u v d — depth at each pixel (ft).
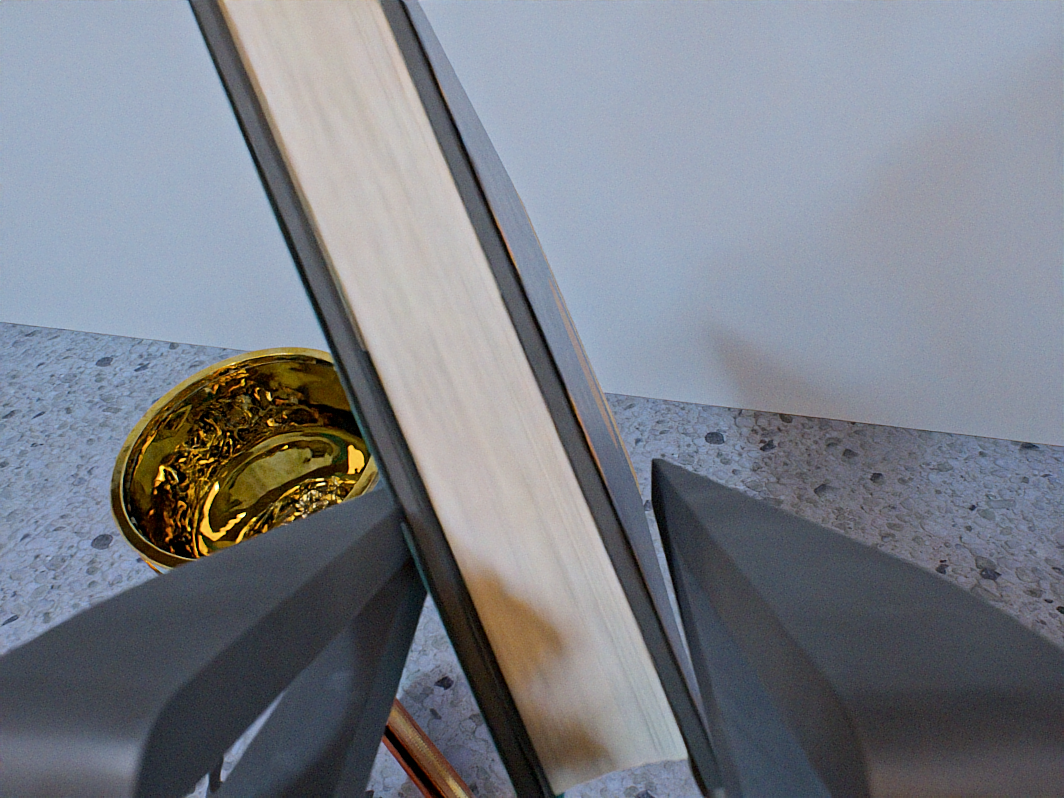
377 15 0.328
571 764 0.342
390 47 0.328
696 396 2.404
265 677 0.219
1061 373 2.003
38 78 1.932
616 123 1.682
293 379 1.993
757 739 0.271
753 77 1.534
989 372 2.054
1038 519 2.073
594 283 2.095
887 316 1.969
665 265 1.987
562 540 0.335
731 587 0.246
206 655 0.195
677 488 0.333
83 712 0.174
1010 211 1.656
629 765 0.339
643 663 0.335
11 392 2.674
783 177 1.703
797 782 0.259
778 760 0.265
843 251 1.832
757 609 0.217
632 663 0.335
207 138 1.971
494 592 0.340
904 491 2.160
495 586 0.340
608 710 0.338
